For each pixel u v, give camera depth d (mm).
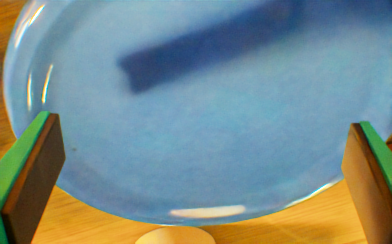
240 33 121
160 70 127
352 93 141
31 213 95
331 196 345
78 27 115
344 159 115
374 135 106
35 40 112
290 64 130
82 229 339
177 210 169
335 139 154
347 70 134
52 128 107
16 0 212
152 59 124
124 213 164
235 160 156
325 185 166
